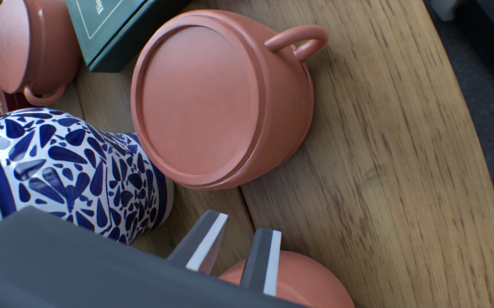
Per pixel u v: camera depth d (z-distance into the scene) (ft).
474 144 0.500
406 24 0.528
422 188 0.556
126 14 0.736
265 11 0.663
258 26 0.538
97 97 0.991
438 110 0.523
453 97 0.507
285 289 0.564
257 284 0.285
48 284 0.168
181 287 0.199
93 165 0.600
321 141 0.644
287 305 0.208
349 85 0.599
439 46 0.507
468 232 0.521
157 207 0.811
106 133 0.752
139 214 0.734
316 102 0.637
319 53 0.619
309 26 0.520
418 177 0.557
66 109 1.097
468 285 0.529
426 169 0.548
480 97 2.387
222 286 0.210
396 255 0.595
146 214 0.770
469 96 2.433
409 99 0.547
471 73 2.396
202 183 0.570
